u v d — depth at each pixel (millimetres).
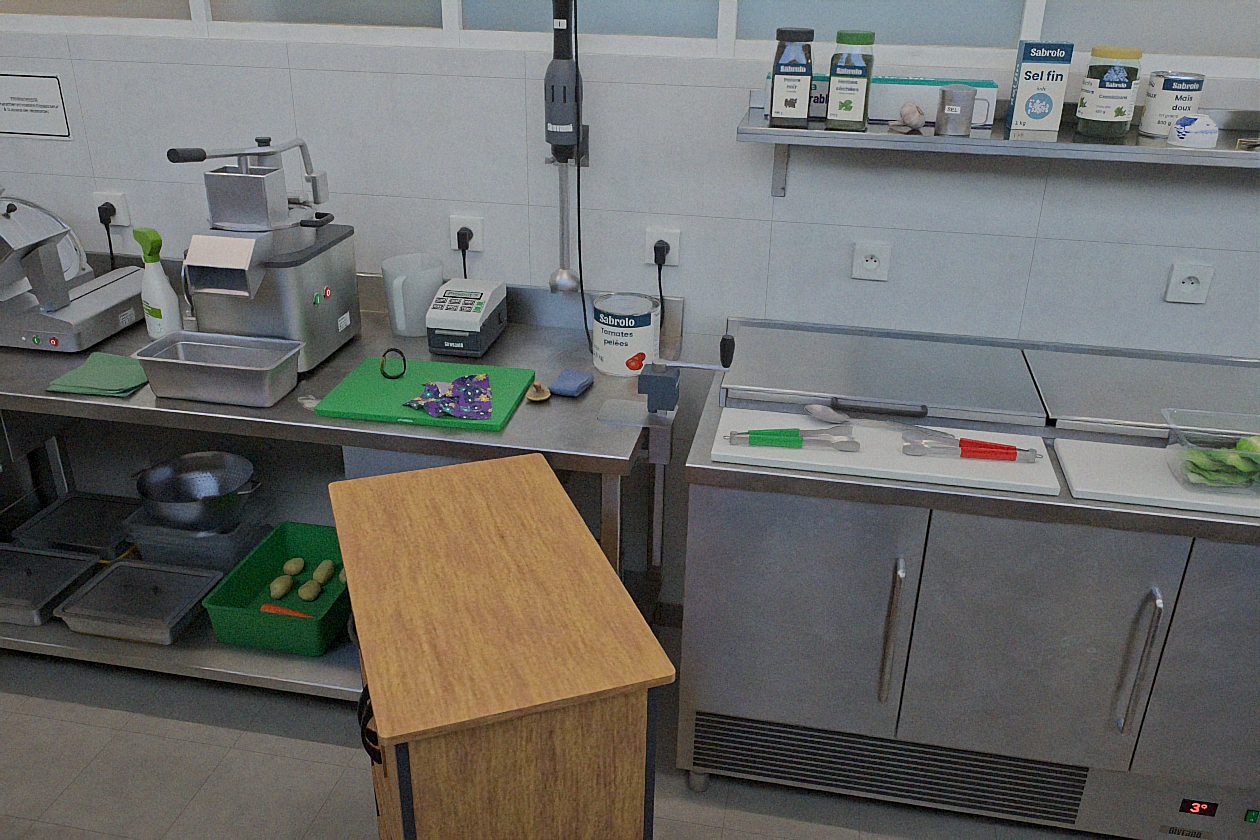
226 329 2326
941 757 2222
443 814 1411
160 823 2335
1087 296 2424
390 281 2716
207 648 2582
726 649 2171
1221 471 1900
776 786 2467
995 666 2063
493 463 1977
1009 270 2434
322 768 2495
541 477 1929
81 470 3222
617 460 2023
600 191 2546
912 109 2111
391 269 2740
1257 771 2045
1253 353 2404
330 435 2128
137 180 2778
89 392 2244
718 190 2490
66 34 2649
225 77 2613
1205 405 2149
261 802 2395
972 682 2088
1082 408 2125
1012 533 1940
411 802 1384
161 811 2366
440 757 1371
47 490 3181
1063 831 2357
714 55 2387
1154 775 2095
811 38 2097
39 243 2380
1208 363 2398
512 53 2452
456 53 2478
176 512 2755
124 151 2751
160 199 2788
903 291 2502
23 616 2632
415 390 2257
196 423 2181
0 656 2855
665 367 2133
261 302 2280
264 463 3076
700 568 2103
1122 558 1918
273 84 2596
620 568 2195
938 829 2356
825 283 2531
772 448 2020
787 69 2104
